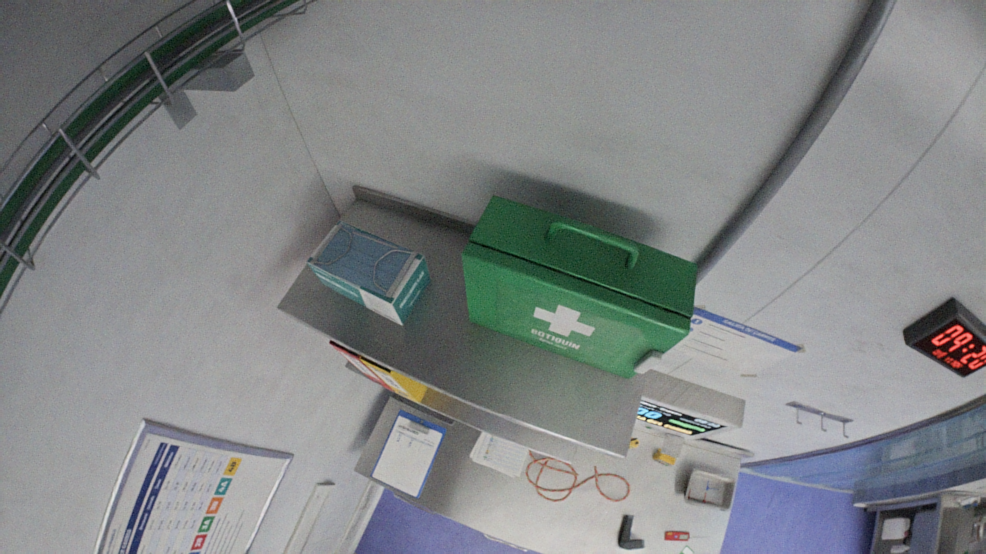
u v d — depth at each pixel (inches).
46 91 6.52
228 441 26.84
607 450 19.77
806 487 72.79
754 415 36.72
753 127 12.56
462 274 26.32
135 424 16.37
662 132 15.14
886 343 17.03
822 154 11.48
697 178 16.25
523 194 22.80
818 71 8.97
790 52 9.13
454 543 72.98
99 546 10.96
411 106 19.92
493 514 49.06
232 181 21.21
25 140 5.97
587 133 17.07
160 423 18.75
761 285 19.86
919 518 38.44
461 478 52.12
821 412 29.05
